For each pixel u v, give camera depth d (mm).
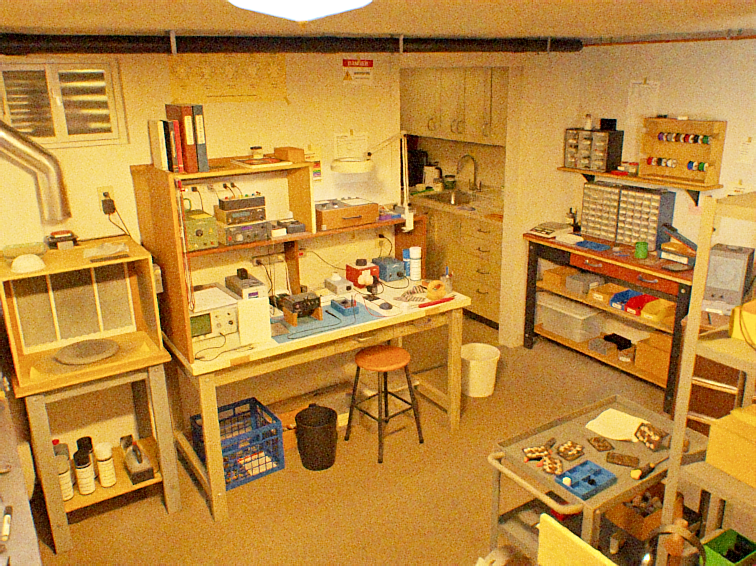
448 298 3436
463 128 5340
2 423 2192
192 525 2986
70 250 2815
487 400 4065
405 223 3854
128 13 2034
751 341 1745
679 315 3688
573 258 4321
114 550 2837
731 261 3246
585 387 4209
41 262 2568
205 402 2826
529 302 4693
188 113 2863
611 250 4128
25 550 1603
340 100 3575
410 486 3239
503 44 3846
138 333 3060
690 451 1932
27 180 2849
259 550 2823
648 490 2359
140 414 3328
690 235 4056
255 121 3343
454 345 3557
